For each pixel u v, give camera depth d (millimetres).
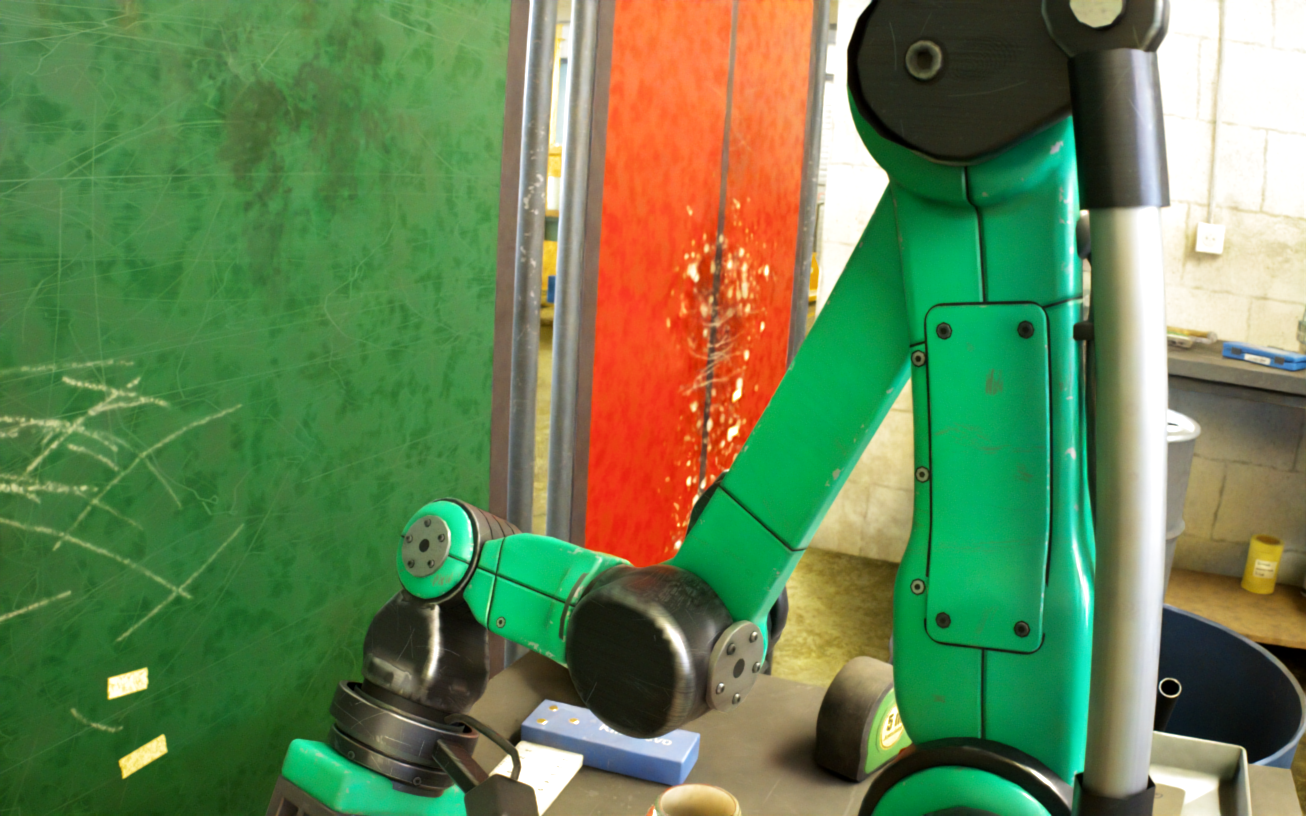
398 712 368
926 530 263
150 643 658
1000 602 248
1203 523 2959
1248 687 1071
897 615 267
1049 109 204
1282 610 2587
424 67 856
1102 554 197
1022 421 243
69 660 590
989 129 212
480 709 724
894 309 287
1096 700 201
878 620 2910
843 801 636
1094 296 194
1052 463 241
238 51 658
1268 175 2710
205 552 702
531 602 358
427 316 922
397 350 888
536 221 1056
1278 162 2690
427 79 863
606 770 659
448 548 378
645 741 662
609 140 1204
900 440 3304
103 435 603
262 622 767
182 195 637
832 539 3451
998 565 249
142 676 651
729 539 332
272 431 755
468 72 917
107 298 592
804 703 766
